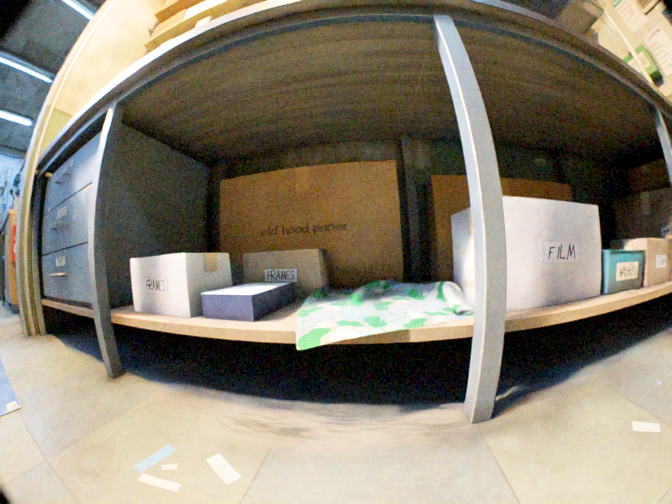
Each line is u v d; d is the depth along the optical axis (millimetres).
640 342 306
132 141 488
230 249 851
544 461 168
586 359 360
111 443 185
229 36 307
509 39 300
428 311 410
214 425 304
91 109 342
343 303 515
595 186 783
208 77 430
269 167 952
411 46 391
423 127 786
